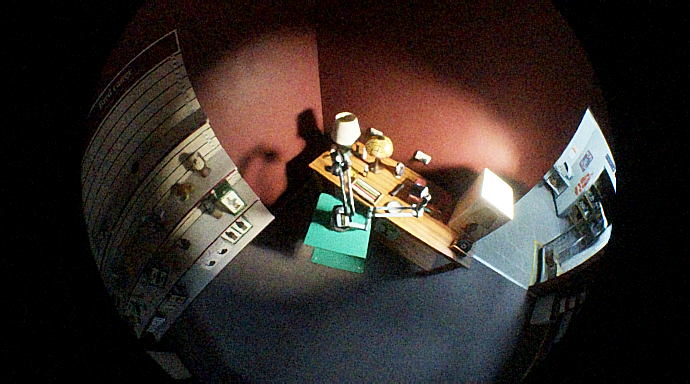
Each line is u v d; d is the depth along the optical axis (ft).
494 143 2.378
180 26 0.761
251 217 4.374
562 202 4.731
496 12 0.804
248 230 4.056
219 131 2.778
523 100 1.460
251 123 3.414
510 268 4.073
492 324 2.680
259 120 3.566
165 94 1.300
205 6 0.867
